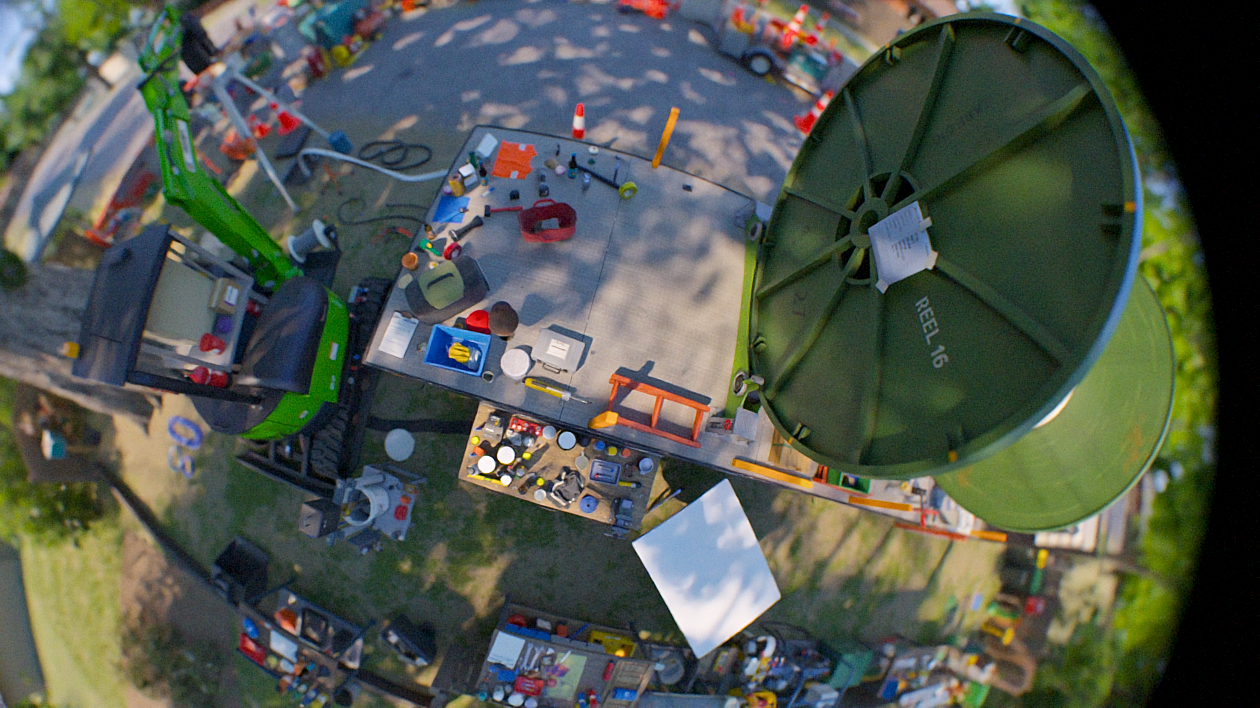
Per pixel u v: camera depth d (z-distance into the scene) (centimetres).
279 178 364.8
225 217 178.1
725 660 234.1
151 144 319.5
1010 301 38.6
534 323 227.1
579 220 236.7
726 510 235.1
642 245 233.7
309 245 263.8
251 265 220.8
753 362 198.3
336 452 269.9
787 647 271.1
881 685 195.5
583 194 239.7
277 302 206.1
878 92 81.3
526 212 224.4
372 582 299.1
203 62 131.7
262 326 196.8
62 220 225.3
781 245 192.1
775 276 196.8
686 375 221.7
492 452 235.2
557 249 233.7
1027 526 70.7
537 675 215.7
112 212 314.6
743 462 209.0
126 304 93.6
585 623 274.7
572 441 212.9
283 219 353.8
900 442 81.1
